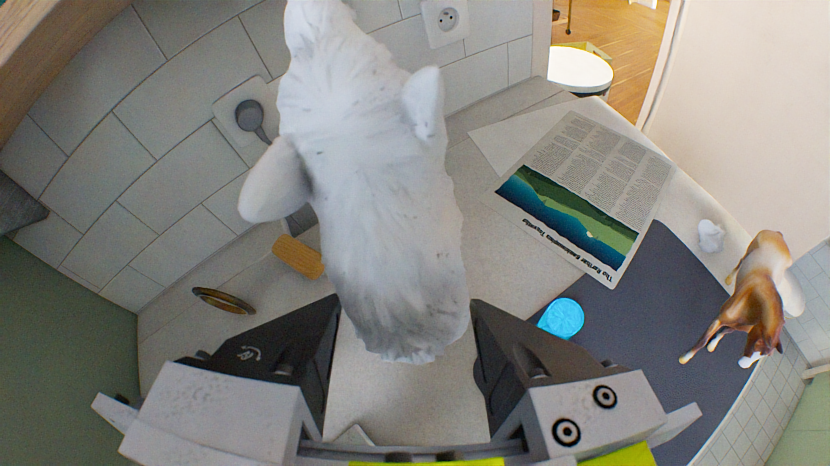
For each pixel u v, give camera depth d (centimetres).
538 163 42.0
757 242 17.2
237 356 7.3
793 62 33.8
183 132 30.4
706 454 62.0
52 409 15.8
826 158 34.0
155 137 28.3
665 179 35.8
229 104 31.1
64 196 22.9
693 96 81.2
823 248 46.8
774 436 49.8
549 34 49.2
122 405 5.1
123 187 29.1
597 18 265.8
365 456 6.4
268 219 6.1
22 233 19.4
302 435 6.6
